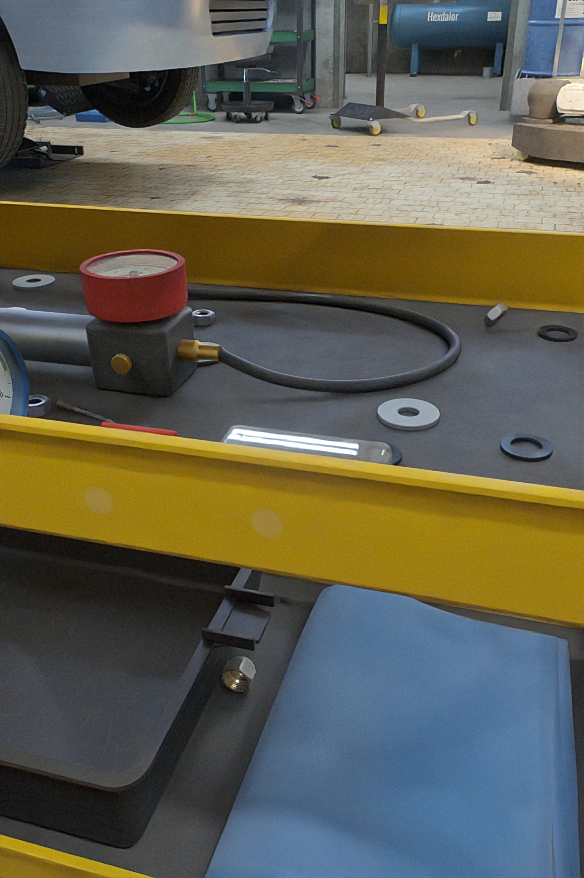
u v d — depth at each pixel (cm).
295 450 43.6
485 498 29.7
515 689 68.7
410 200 315.1
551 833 56.9
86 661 73.0
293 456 31.1
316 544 33.0
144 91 384.9
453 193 325.8
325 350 56.3
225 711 68.0
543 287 62.8
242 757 63.9
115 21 229.7
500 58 823.9
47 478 35.5
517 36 548.9
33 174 374.3
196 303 65.6
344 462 30.6
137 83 374.8
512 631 75.4
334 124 500.8
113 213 70.3
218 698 69.3
